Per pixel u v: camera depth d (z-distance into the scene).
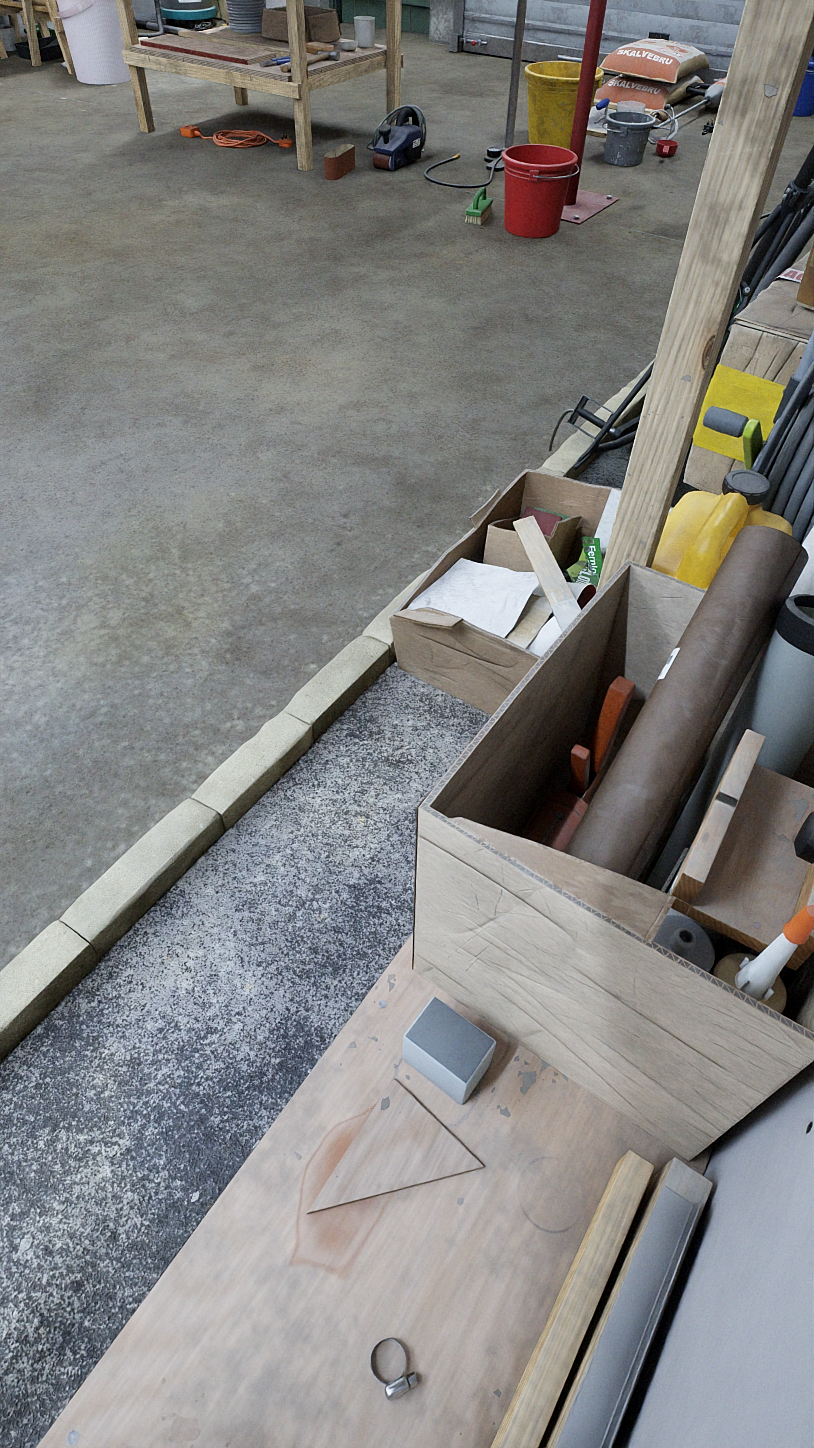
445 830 0.565
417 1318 0.601
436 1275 0.619
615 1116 0.696
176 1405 0.566
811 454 0.929
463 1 4.589
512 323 2.298
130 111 3.743
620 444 1.644
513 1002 0.683
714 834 0.554
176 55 3.177
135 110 3.756
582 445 1.734
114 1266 0.792
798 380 0.965
